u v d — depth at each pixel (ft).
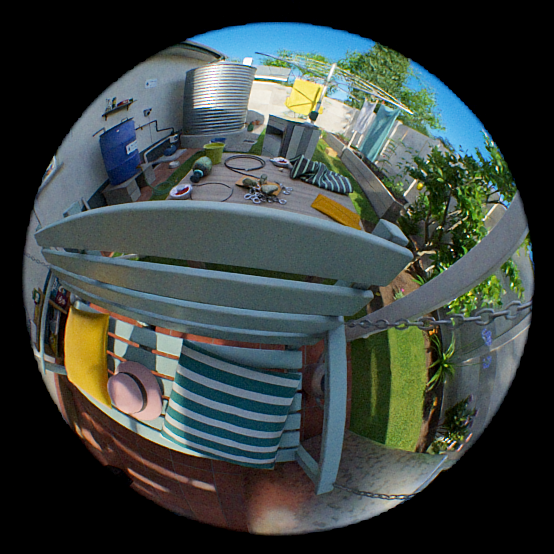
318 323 1.063
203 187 1.473
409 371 3.384
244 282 0.704
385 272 0.641
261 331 1.275
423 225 6.094
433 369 3.494
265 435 1.012
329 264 0.604
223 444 0.876
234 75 3.237
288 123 3.421
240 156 2.014
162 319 1.113
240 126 7.321
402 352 3.662
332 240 0.512
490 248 0.463
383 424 2.494
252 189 1.588
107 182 3.226
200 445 0.810
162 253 0.536
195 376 1.150
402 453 0.678
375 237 0.528
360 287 0.835
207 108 4.898
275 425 1.096
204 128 6.124
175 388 1.063
